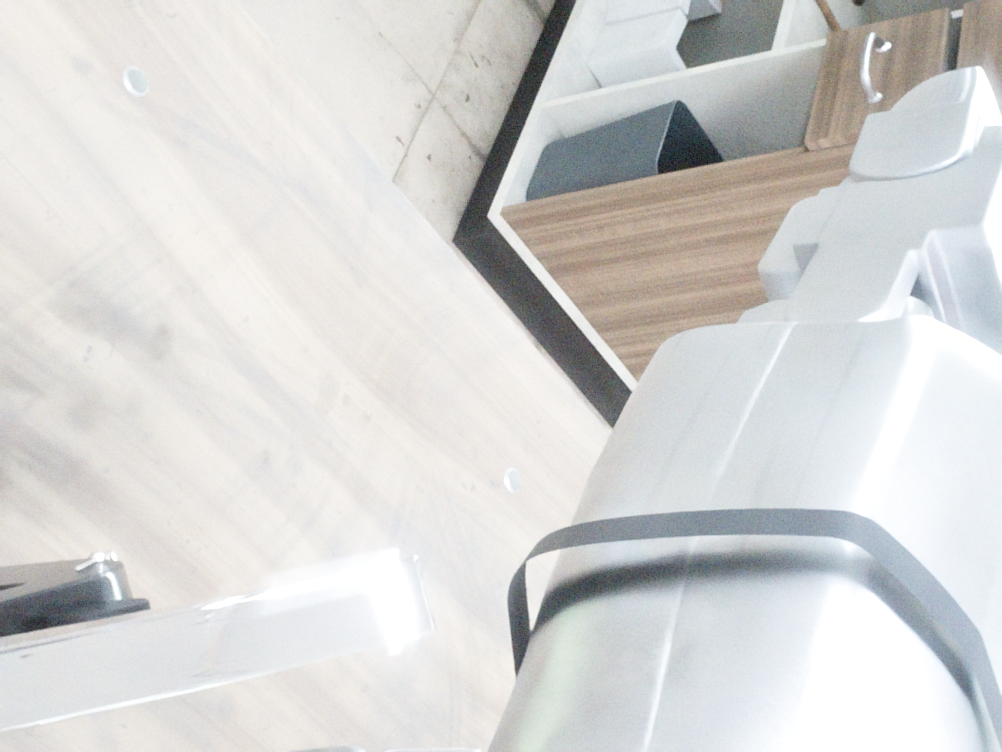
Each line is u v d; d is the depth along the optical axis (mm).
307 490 754
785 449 165
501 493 881
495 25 2851
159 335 695
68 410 646
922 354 174
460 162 2675
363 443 794
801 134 2622
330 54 2443
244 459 723
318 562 750
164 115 723
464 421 866
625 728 150
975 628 154
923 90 256
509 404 904
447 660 814
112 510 654
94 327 666
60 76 675
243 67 773
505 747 156
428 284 863
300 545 742
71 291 659
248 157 764
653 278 2559
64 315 653
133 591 655
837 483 159
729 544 157
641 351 2698
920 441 164
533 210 2492
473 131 2726
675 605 155
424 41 2657
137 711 643
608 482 172
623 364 2732
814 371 175
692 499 164
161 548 672
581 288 2608
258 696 701
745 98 2586
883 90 2298
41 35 670
